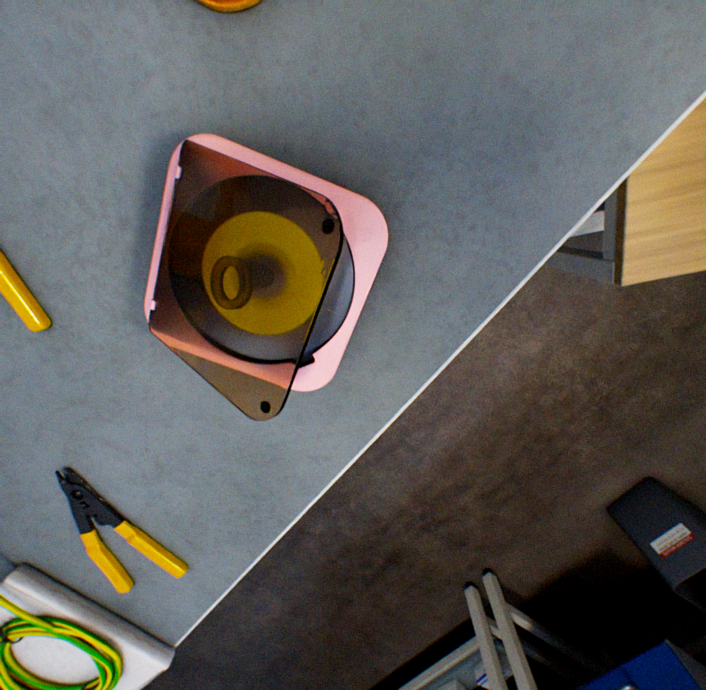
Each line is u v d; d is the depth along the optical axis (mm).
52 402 303
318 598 1528
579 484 1261
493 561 1412
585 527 1331
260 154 208
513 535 1359
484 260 248
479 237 242
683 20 198
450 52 206
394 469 1266
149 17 206
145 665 400
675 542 1070
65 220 248
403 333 269
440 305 260
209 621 1611
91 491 334
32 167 237
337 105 218
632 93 210
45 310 273
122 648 390
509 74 209
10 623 371
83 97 221
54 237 253
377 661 1670
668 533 1095
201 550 360
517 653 1140
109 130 227
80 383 295
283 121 222
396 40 205
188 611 395
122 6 205
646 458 1212
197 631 1639
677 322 1039
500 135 220
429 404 1167
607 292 1015
